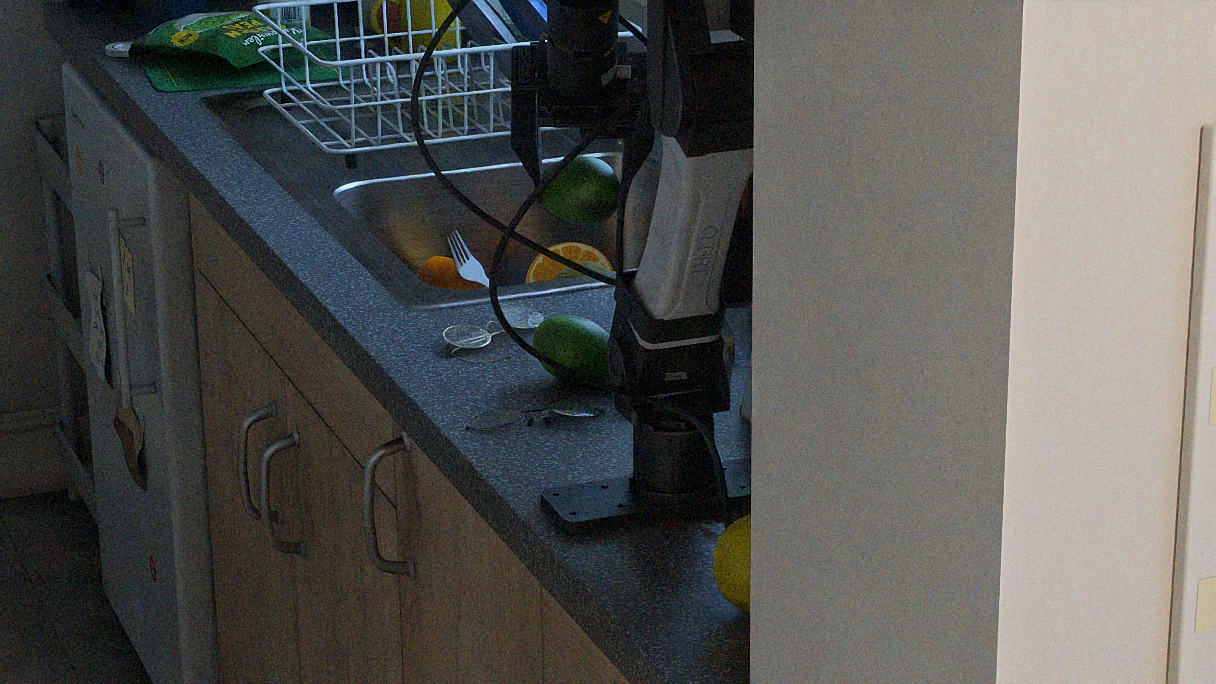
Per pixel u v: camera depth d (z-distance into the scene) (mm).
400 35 3332
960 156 1360
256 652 3291
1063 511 1382
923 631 1471
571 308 2595
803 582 1611
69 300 4424
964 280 1373
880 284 1463
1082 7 1294
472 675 2454
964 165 1357
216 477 3371
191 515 3508
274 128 3222
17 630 4057
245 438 3023
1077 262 1338
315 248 2776
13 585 4205
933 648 1462
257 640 3277
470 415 2337
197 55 3531
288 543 2980
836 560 1563
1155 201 1344
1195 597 1415
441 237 3039
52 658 3969
